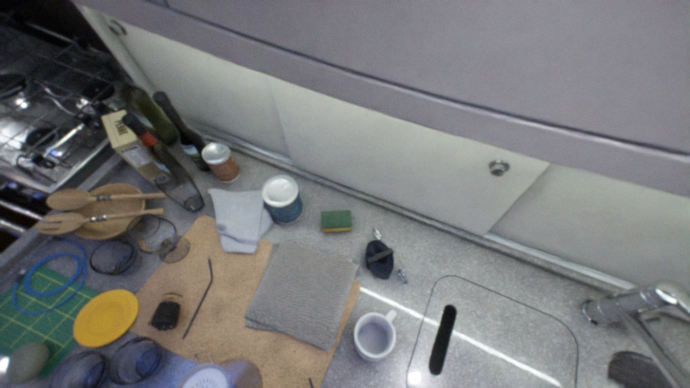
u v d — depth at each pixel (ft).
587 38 0.923
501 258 3.058
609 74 0.972
